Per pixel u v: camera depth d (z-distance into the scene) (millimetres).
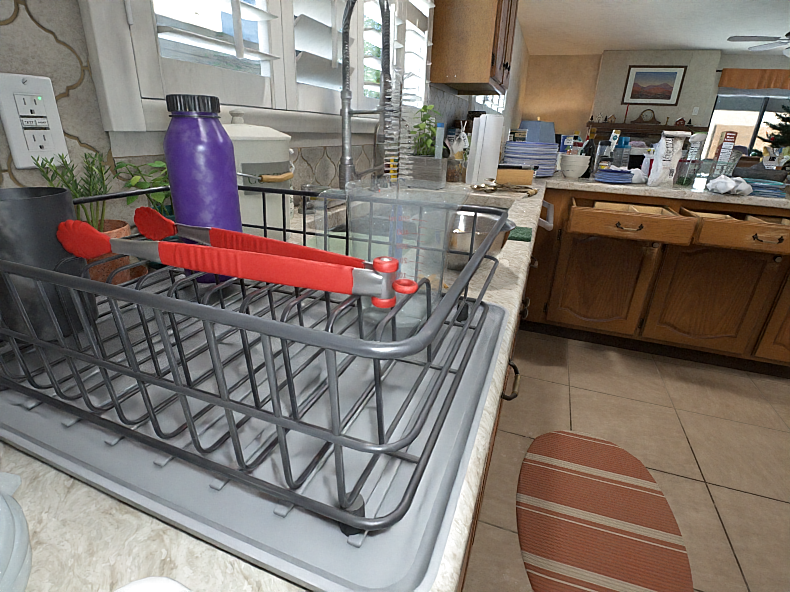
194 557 202
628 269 2066
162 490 230
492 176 1659
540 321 2352
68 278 195
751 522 1253
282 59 907
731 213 1947
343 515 192
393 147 529
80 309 205
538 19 4724
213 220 441
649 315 2104
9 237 290
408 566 194
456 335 414
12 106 486
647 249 1999
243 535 206
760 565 1120
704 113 6274
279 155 698
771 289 1879
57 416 284
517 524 1235
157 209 606
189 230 334
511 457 1503
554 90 6916
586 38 5510
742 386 1976
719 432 1654
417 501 229
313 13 1022
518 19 4765
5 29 469
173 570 195
